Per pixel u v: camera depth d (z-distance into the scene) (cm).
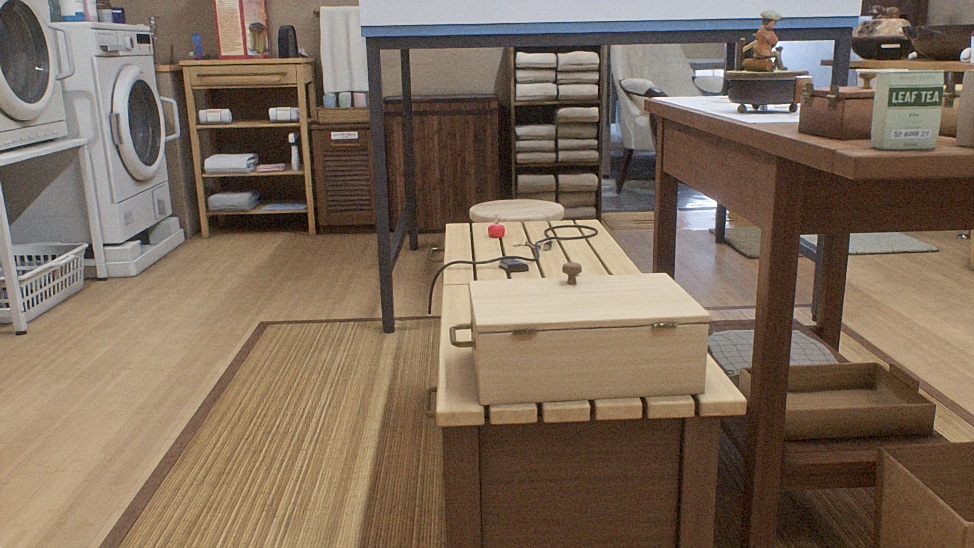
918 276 305.6
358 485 166.7
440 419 99.1
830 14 231.7
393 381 218.7
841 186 119.7
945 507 107.5
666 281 113.4
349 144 379.2
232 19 366.6
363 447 182.6
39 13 278.9
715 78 463.2
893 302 275.9
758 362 127.2
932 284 295.2
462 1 228.6
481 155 384.5
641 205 452.3
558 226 196.5
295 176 418.6
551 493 105.0
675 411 100.3
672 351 100.1
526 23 231.1
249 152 414.4
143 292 305.3
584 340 98.8
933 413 139.4
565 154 393.6
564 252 176.7
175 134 363.7
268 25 398.5
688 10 230.5
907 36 340.2
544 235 189.6
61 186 317.6
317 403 206.0
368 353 239.4
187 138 393.8
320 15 390.0
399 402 205.6
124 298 298.2
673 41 234.3
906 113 90.5
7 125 265.6
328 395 210.7
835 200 120.2
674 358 100.4
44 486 168.8
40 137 286.7
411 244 360.3
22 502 162.9
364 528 151.9
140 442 187.1
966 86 92.5
